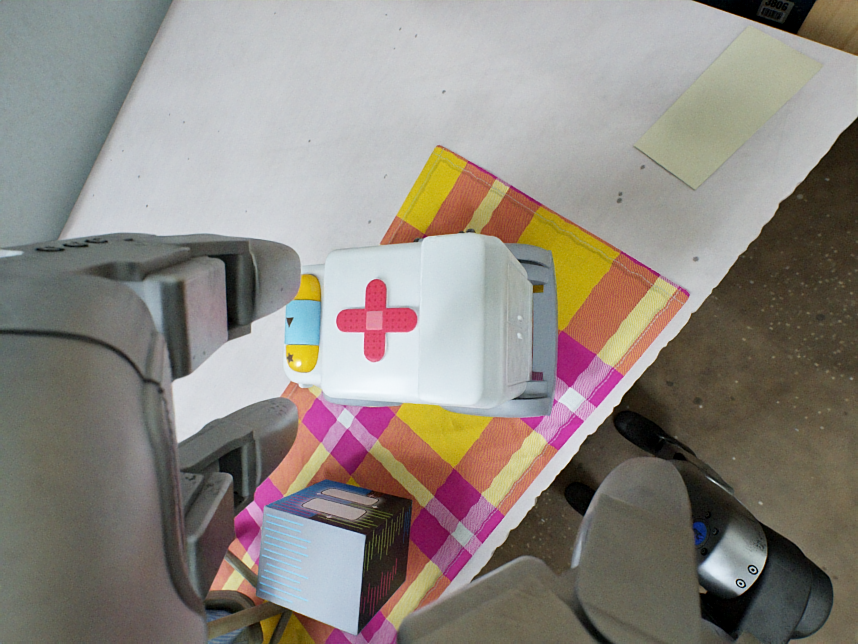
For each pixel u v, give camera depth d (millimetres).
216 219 454
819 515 928
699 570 426
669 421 1048
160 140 498
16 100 471
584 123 313
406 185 368
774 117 269
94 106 526
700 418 1024
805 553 933
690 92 286
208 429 123
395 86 378
